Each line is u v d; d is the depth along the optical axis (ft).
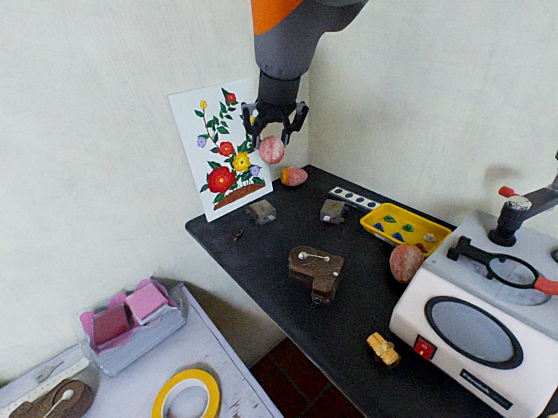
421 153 2.005
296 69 1.532
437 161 1.943
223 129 2.086
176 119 1.852
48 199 1.605
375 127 2.197
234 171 2.252
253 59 2.089
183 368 1.813
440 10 1.578
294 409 3.436
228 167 2.207
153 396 1.689
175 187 2.090
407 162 2.116
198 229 2.177
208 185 2.141
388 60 1.908
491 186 1.755
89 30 1.432
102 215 1.831
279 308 1.561
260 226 2.163
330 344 1.379
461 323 1.129
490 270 1.156
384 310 1.515
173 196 2.109
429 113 1.851
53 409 1.539
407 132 2.018
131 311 1.971
